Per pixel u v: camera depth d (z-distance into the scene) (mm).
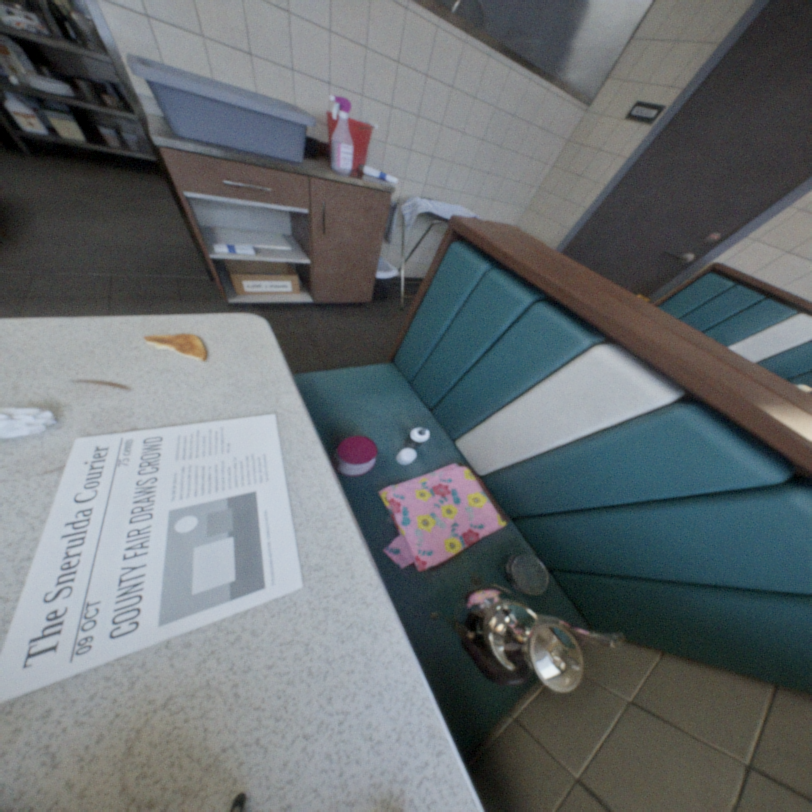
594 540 509
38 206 1850
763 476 310
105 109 2242
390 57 1178
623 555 471
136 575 273
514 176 1887
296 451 411
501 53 1292
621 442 425
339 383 880
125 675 234
